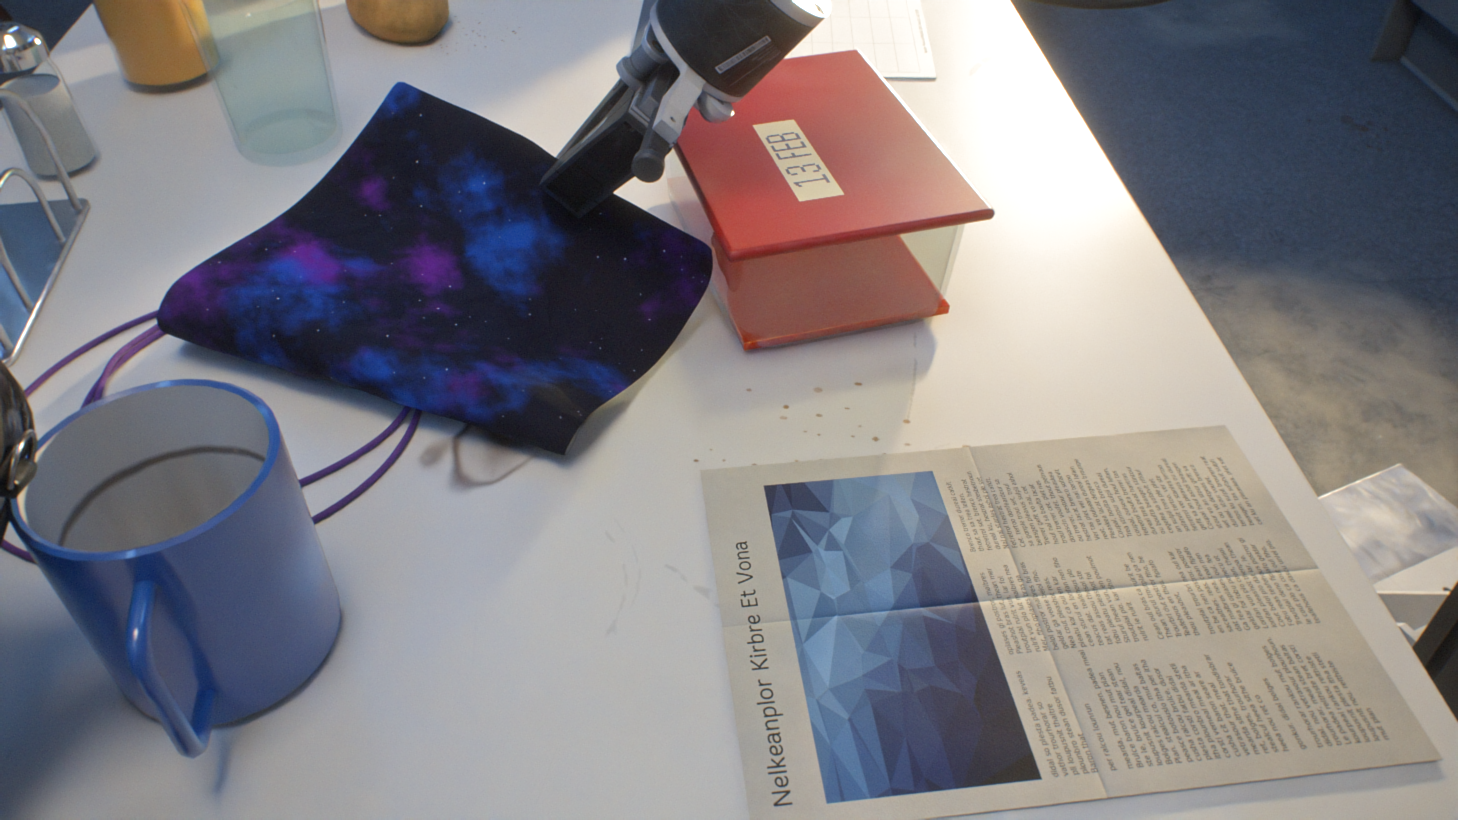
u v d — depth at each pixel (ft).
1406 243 6.301
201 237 2.044
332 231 1.845
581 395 1.623
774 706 1.313
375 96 2.445
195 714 1.215
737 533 1.510
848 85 1.989
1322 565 1.472
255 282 1.730
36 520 1.179
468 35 2.672
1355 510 2.727
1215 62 7.975
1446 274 6.083
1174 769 1.252
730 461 1.617
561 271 1.827
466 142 1.876
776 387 1.735
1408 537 2.663
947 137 2.305
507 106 2.410
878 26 2.693
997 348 1.803
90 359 1.790
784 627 1.396
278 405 1.708
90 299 1.907
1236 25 8.430
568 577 1.461
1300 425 5.210
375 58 2.583
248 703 1.282
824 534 1.509
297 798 1.234
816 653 1.368
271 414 1.234
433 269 1.805
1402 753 1.266
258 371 1.767
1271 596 1.430
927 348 1.804
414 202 1.874
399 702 1.323
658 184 2.174
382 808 1.225
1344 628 1.393
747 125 1.884
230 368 1.772
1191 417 1.682
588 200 1.814
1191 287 6.003
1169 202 6.622
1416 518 2.707
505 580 1.457
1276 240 6.327
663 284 1.823
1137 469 1.597
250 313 1.693
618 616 1.414
